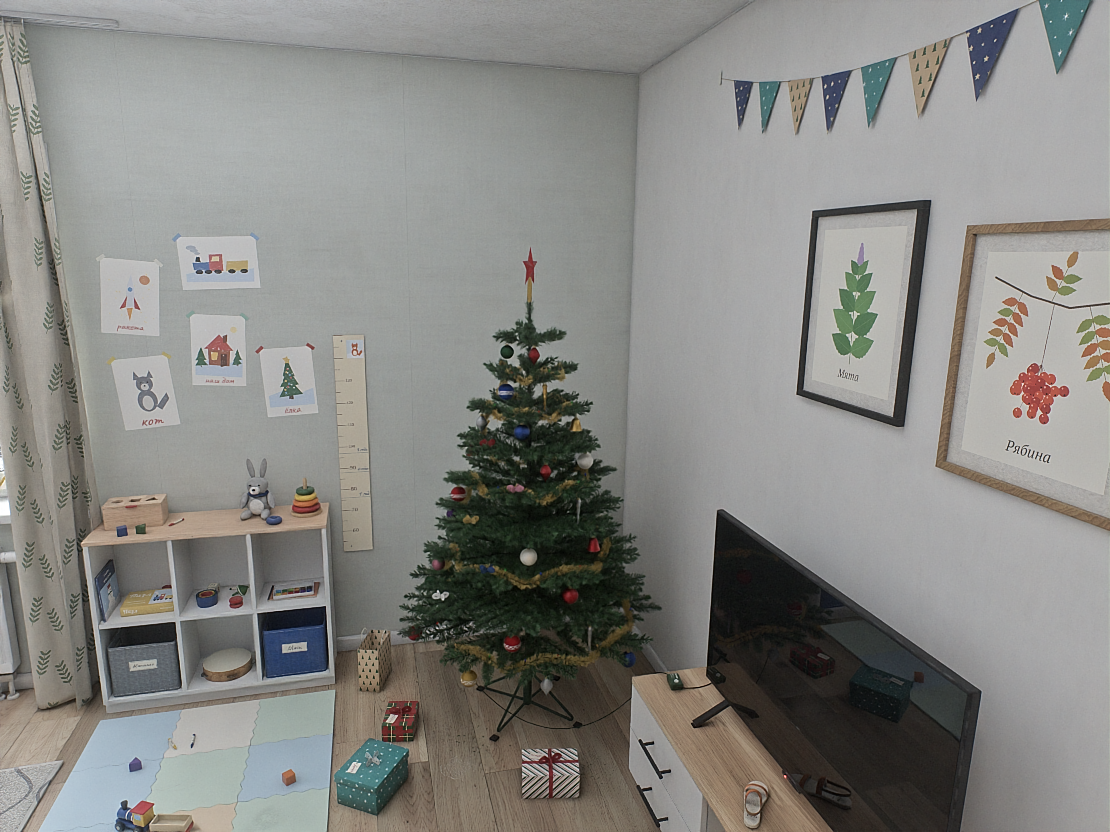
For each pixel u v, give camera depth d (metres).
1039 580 1.381
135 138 2.775
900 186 1.693
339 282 3.074
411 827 2.367
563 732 2.851
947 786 1.327
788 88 2.114
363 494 3.285
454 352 3.263
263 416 3.109
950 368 1.542
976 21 1.468
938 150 1.578
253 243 2.956
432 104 3.021
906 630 1.733
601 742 2.796
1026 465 1.385
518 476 2.718
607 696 3.091
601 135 3.229
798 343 2.117
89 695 2.973
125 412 2.966
